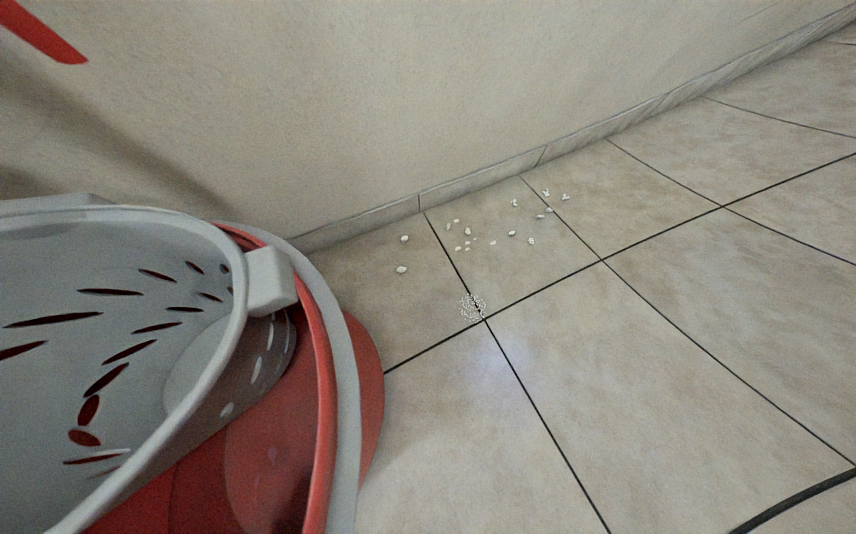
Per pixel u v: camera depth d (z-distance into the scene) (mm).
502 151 494
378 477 317
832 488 334
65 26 195
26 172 248
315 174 338
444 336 400
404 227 519
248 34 214
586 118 542
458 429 338
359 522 301
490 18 282
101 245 187
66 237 179
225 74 226
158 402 231
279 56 229
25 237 174
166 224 175
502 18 289
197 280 228
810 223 504
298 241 434
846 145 592
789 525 317
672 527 307
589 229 509
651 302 429
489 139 444
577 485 315
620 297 434
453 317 416
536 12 304
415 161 403
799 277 453
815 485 335
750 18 544
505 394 358
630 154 623
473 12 270
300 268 202
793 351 398
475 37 289
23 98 215
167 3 195
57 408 201
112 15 195
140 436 210
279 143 285
